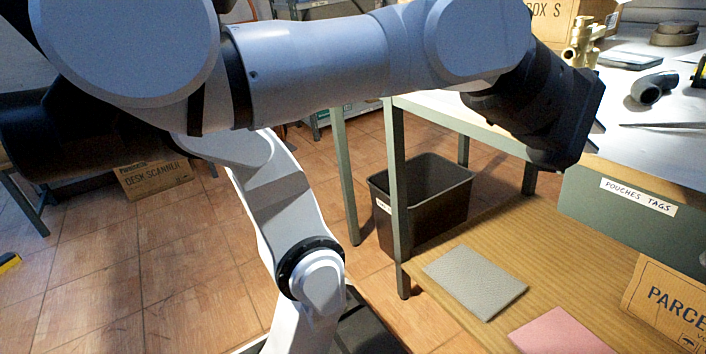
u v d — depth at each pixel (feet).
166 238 6.155
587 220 1.817
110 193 7.797
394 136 3.248
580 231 4.172
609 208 1.694
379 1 3.777
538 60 1.058
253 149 1.645
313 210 2.114
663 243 1.541
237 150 1.609
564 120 1.259
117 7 0.534
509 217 4.532
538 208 4.611
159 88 0.577
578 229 4.204
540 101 1.118
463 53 0.870
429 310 4.286
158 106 0.594
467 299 3.569
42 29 0.502
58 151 1.358
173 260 5.641
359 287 4.716
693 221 1.415
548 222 4.367
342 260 2.347
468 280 3.713
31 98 1.339
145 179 7.295
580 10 2.811
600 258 3.801
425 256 4.137
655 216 1.531
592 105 1.304
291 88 0.771
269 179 1.785
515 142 2.090
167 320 4.646
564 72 1.131
